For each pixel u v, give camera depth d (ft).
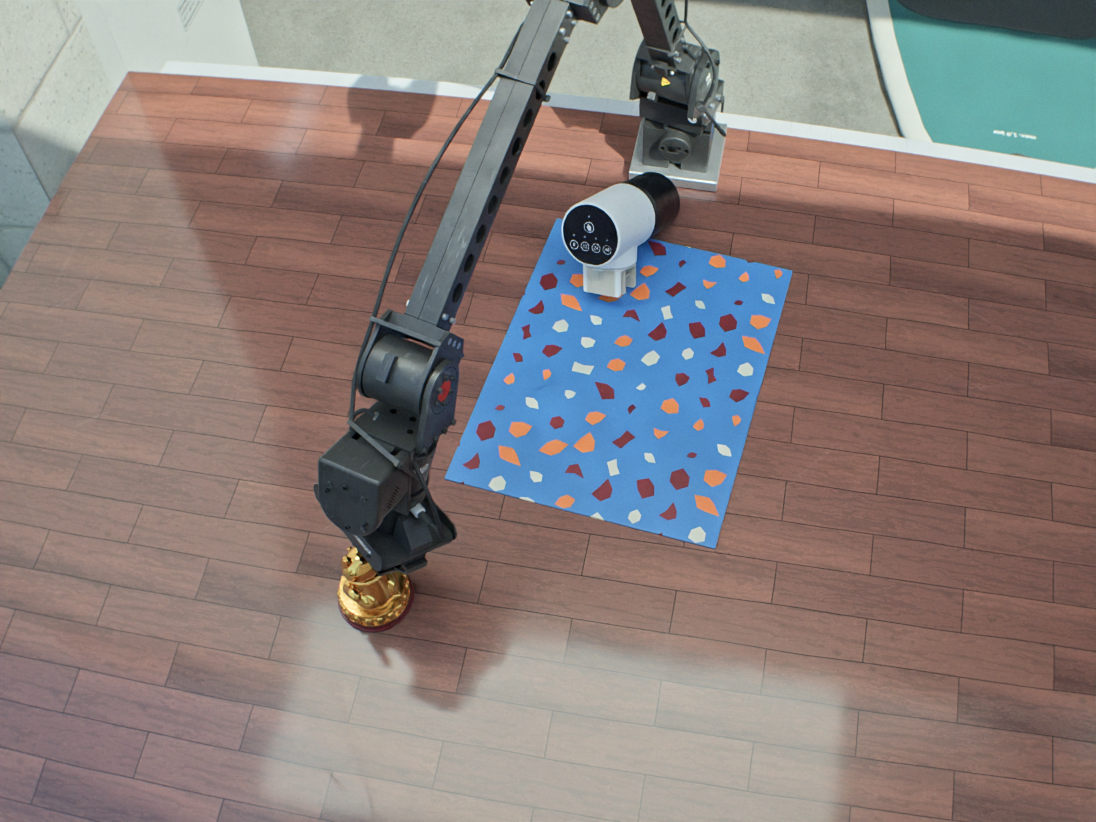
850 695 3.777
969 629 3.894
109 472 4.172
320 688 3.771
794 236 4.754
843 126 8.461
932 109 8.461
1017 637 3.880
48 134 5.031
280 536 4.048
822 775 3.644
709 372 4.400
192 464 4.191
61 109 5.101
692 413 4.308
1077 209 4.866
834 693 3.781
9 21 4.568
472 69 8.742
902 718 3.738
